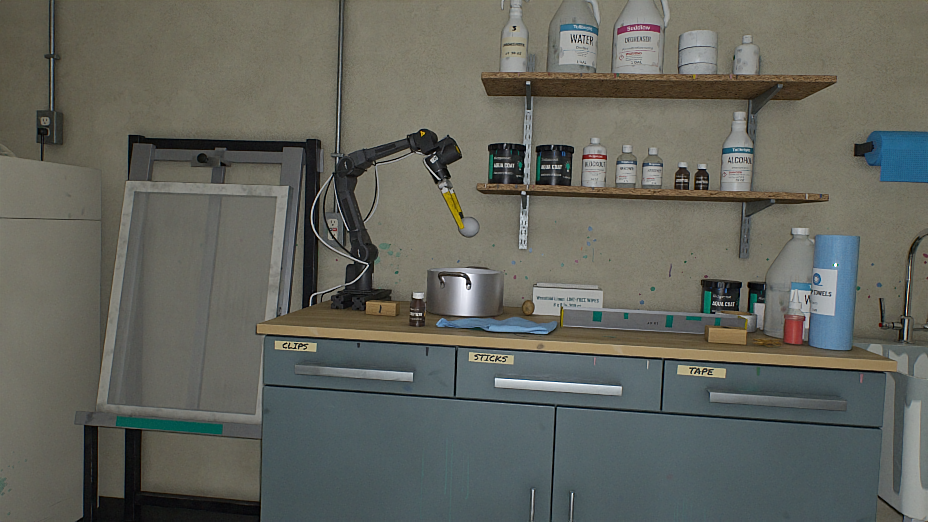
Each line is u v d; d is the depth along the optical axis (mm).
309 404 1553
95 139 2229
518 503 1504
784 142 1964
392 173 2112
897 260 1942
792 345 1531
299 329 1533
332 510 1559
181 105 2186
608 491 1478
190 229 2203
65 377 2020
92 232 2114
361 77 2109
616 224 2035
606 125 2024
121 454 2273
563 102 2036
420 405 1521
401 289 2126
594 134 2030
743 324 1632
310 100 2133
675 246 2017
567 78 1780
